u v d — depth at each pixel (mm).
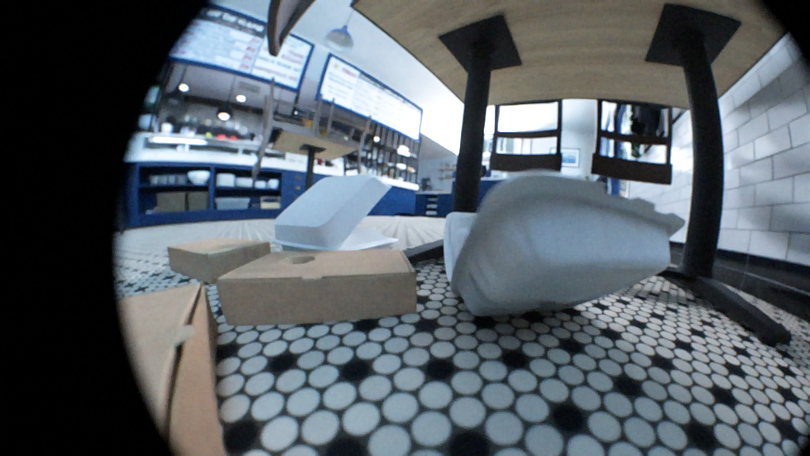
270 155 1907
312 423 59
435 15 314
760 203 262
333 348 120
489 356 145
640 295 305
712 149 236
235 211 1464
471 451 67
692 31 166
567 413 90
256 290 106
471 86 451
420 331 168
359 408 79
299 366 91
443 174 6678
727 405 60
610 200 90
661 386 98
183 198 770
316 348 113
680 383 96
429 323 184
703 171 263
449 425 81
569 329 192
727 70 202
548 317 218
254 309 106
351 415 73
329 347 119
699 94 224
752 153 266
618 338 171
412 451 63
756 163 257
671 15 162
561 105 744
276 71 1247
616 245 96
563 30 333
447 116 4709
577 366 133
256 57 908
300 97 2126
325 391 81
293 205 287
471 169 496
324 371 96
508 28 359
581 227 92
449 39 405
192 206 905
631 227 103
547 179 76
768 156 207
